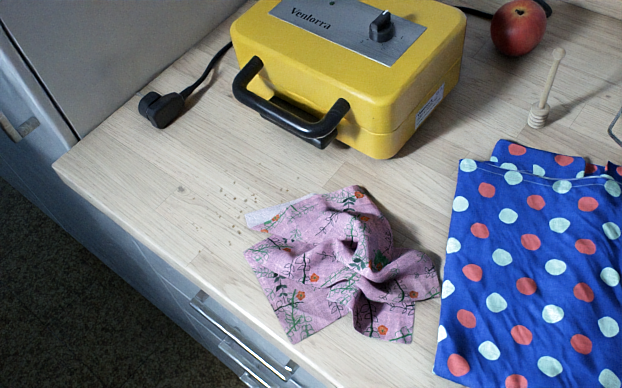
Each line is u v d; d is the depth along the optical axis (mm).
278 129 712
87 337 1569
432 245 594
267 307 577
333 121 598
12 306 1653
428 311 554
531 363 501
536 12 687
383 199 634
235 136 714
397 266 553
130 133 739
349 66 610
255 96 634
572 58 720
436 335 540
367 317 556
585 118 664
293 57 629
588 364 491
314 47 634
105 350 1541
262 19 672
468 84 716
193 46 823
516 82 709
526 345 514
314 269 581
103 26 693
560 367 492
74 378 1506
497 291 547
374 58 611
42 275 1701
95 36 690
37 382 1512
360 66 608
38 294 1665
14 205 1868
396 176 650
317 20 657
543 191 607
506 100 694
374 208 617
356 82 595
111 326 1579
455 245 580
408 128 642
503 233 583
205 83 775
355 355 538
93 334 1572
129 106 767
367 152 651
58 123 710
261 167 681
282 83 666
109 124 752
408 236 604
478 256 570
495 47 748
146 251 916
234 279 600
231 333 683
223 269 608
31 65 645
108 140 736
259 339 805
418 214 618
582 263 543
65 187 1007
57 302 1642
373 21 608
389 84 588
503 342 518
